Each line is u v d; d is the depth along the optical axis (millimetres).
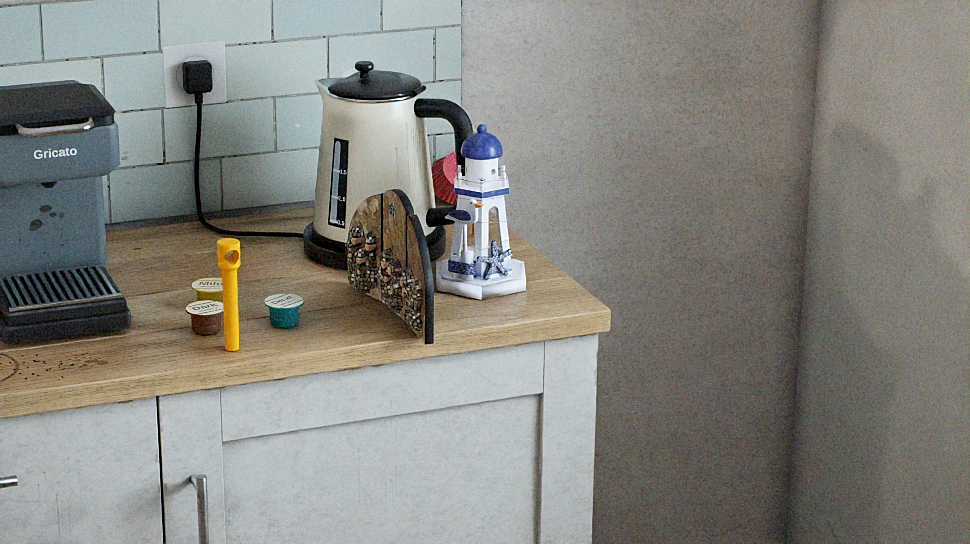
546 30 2937
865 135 3020
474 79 2920
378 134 2603
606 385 3167
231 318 2383
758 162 3137
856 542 3183
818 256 3186
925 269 2917
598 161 3036
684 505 3294
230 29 2757
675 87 3043
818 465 3264
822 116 3125
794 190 3177
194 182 2808
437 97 2899
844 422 3174
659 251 3124
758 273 3203
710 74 3057
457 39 2882
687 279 3158
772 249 3198
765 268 3204
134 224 2805
